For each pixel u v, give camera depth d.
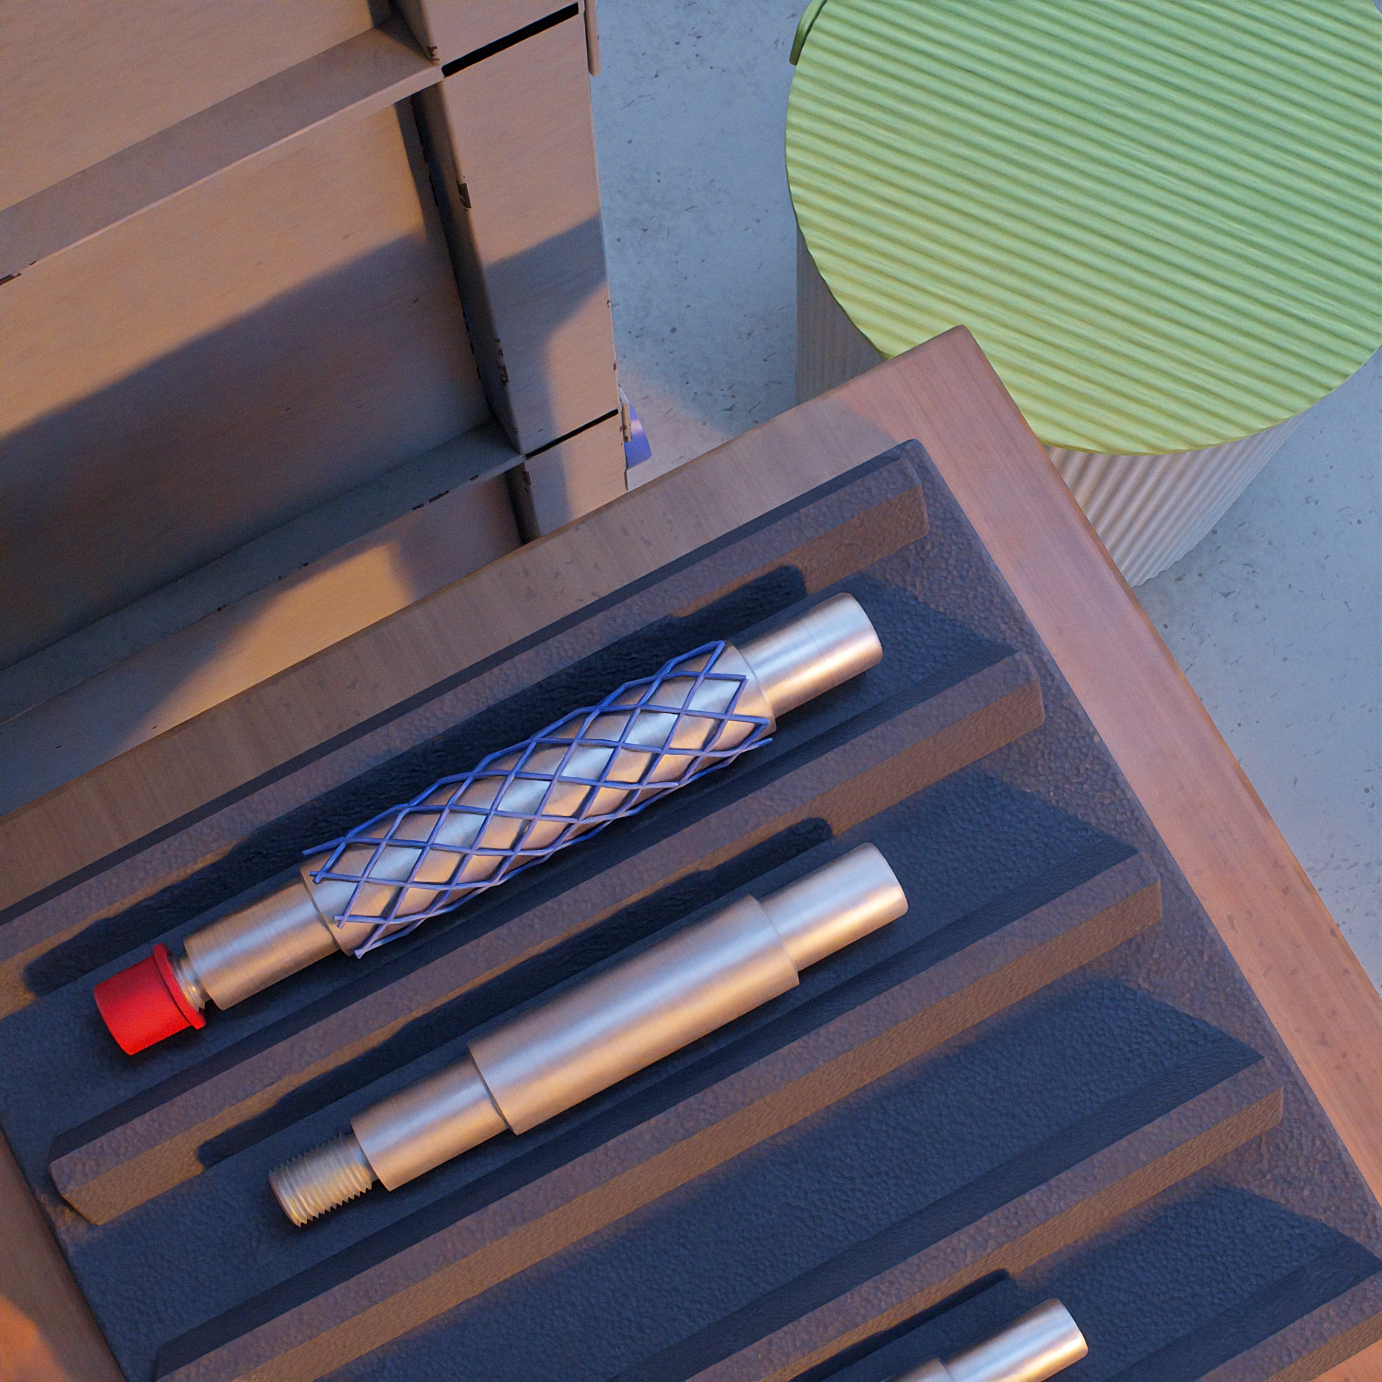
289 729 0.597
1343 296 1.197
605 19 1.639
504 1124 0.547
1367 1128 0.573
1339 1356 0.545
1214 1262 0.554
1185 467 1.241
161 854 0.559
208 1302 0.552
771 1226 0.557
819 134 1.219
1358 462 1.561
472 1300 0.553
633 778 0.559
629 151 1.614
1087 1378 0.548
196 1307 0.552
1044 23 1.236
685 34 1.636
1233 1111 0.545
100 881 0.558
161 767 0.595
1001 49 1.231
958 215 1.210
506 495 0.909
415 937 0.573
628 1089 0.564
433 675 0.600
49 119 0.520
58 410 0.653
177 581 0.815
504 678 0.569
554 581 0.606
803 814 0.565
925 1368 0.534
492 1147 0.561
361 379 0.741
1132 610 0.604
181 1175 0.557
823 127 1.221
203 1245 0.556
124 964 0.571
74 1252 0.555
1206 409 1.183
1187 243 1.205
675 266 1.594
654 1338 0.550
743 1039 0.565
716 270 1.593
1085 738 0.584
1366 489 1.556
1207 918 0.574
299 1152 0.561
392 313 0.708
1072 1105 0.563
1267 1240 0.555
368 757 0.565
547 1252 0.554
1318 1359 0.539
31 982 0.564
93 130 0.534
